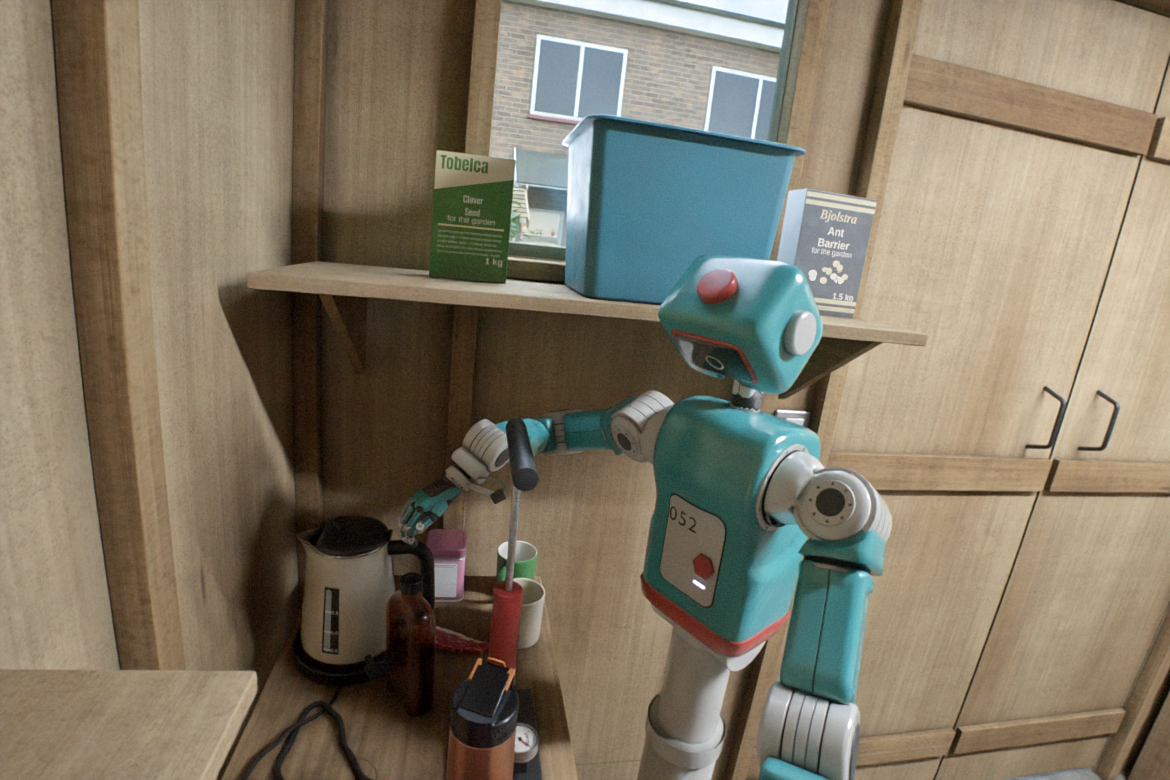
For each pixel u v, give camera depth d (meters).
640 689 1.355
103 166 0.405
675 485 0.688
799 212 0.926
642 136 0.716
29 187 0.372
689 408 0.690
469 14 0.931
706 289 0.582
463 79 0.956
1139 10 1.125
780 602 0.686
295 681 0.816
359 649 0.826
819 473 0.574
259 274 0.669
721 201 0.758
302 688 0.805
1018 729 1.629
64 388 0.421
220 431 0.712
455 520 1.119
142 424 0.469
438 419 1.101
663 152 0.726
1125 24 1.128
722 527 0.641
